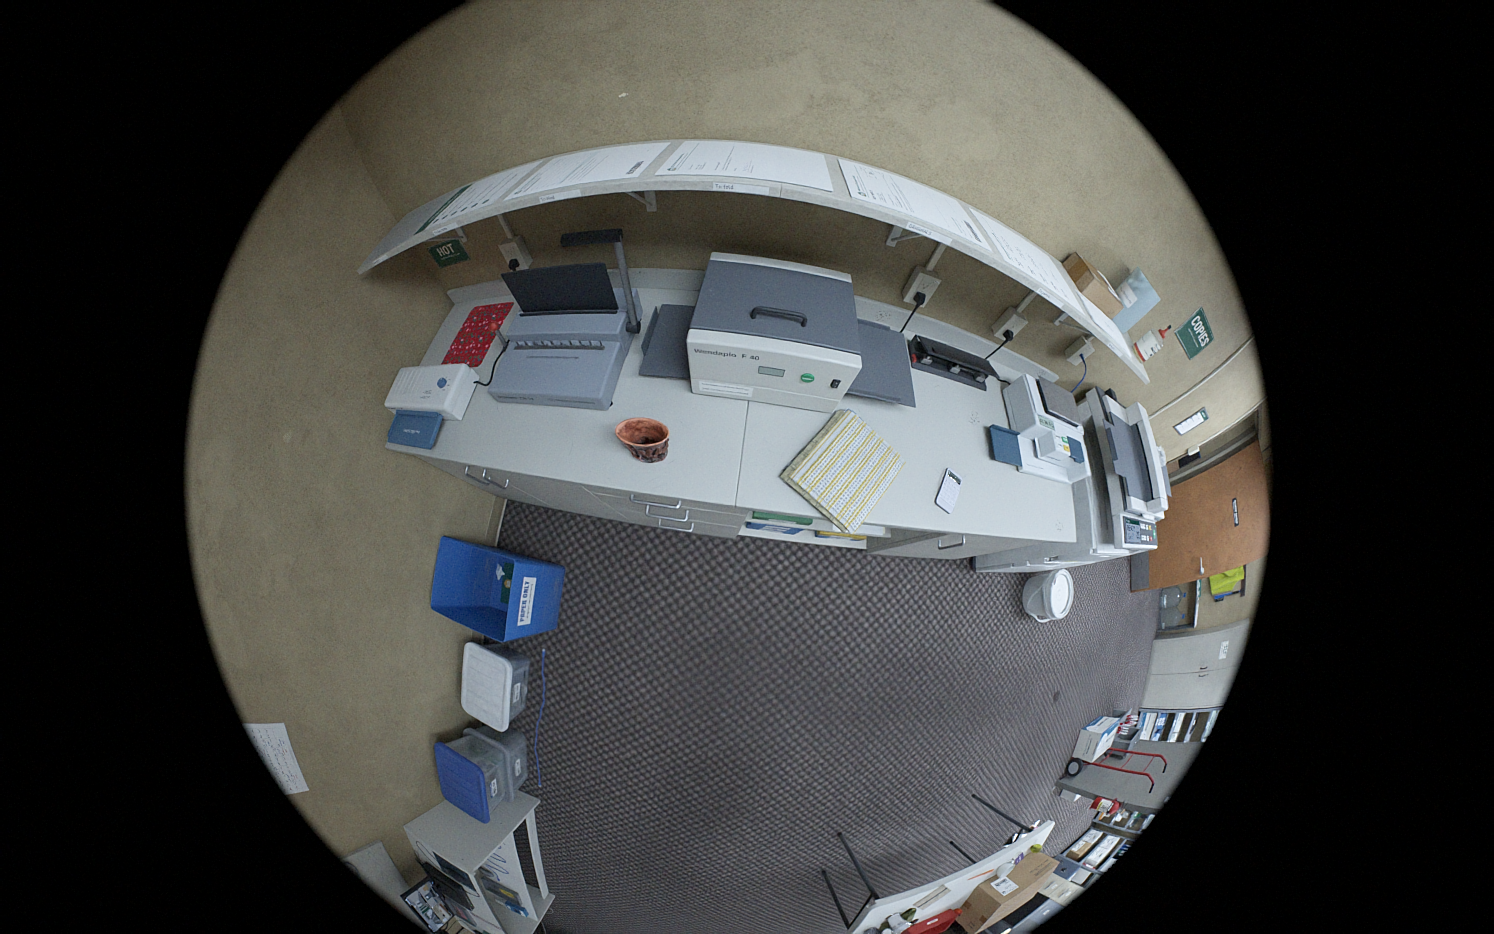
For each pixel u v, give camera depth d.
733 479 0.721
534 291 0.659
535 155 0.437
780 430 0.759
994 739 1.189
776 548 1.548
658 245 0.752
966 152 0.322
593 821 1.040
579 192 0.377
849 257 0.709
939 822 1.007
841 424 0.739
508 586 1.413
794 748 1.249
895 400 0.711
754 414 0.769
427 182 0.387
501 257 0.746
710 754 1.233
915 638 1.421
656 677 1.347
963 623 1.438
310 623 0.343
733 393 0.744
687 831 1.062
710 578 1.498
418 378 0.686
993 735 1.200
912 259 0.656
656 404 0.769
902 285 0.749
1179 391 0.425
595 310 0.719
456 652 1.109
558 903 0.662
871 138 0.381
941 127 0.293
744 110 0.373
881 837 1.014
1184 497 0.856
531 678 1.296
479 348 0.821
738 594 1.480
